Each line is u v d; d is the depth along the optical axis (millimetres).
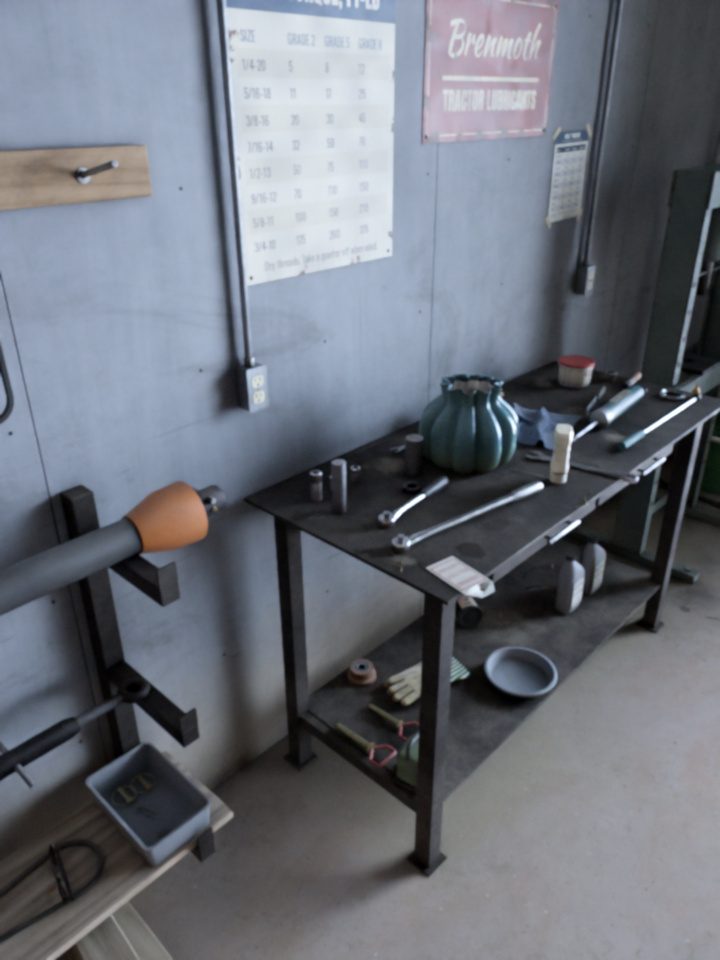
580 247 2738
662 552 2659
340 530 1708
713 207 2568
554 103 2340
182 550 1789
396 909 1834
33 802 1698
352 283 1932
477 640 2436
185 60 1421
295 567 1929
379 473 1970
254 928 1795
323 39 1628
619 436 2173
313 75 1638
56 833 1669
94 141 1343
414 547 1639
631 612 2563
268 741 2275
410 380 2238
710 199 2530
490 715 2138
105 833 1668
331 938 1772
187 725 1492
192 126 1472
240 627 2024
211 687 2014
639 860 1947
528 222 2439
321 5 1598
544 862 1943
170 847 1604
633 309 3240
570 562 2473
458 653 2380
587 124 2511
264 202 1646
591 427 2163
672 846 1983
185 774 1811
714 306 3211
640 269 3167
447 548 1634
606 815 2069
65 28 1252
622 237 2956
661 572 2689
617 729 2351
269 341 1787
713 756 2253
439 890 1877
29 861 1609
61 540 1542
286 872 1924
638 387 2389
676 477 2528
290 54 1579
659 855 1959
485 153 2166
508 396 2479
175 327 1585
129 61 1345
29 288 1339
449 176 2082
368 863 1945
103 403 1516
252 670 2117
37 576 1269
